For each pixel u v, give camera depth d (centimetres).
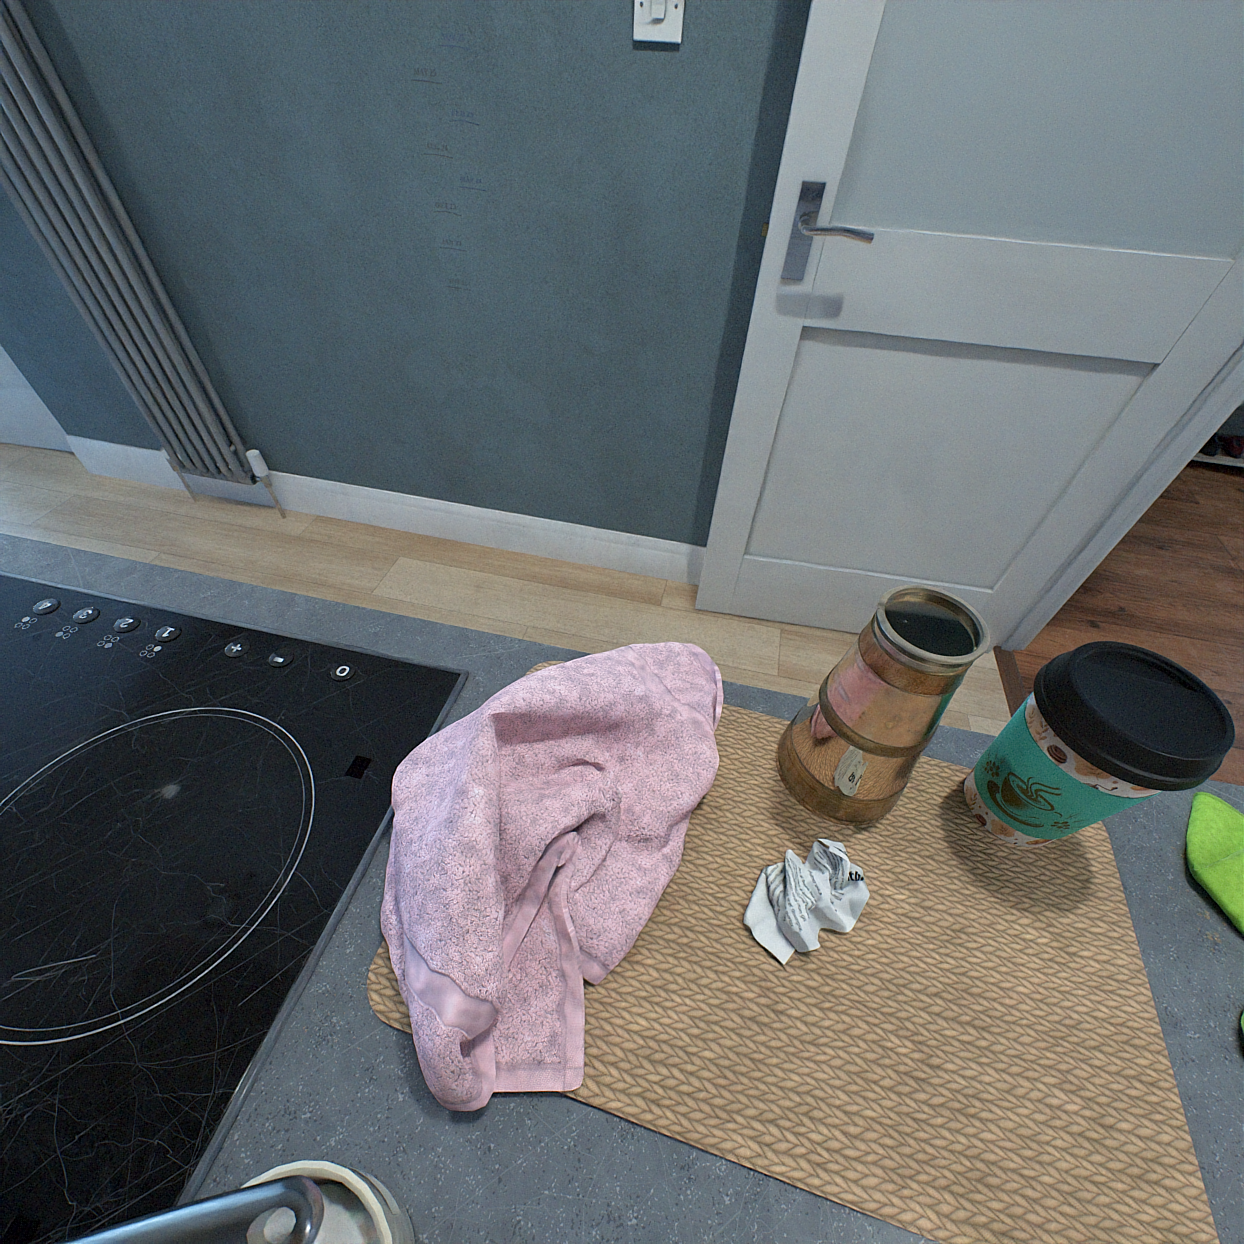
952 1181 27.5
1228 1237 26.8
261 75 117.3
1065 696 30.9
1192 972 34.2
